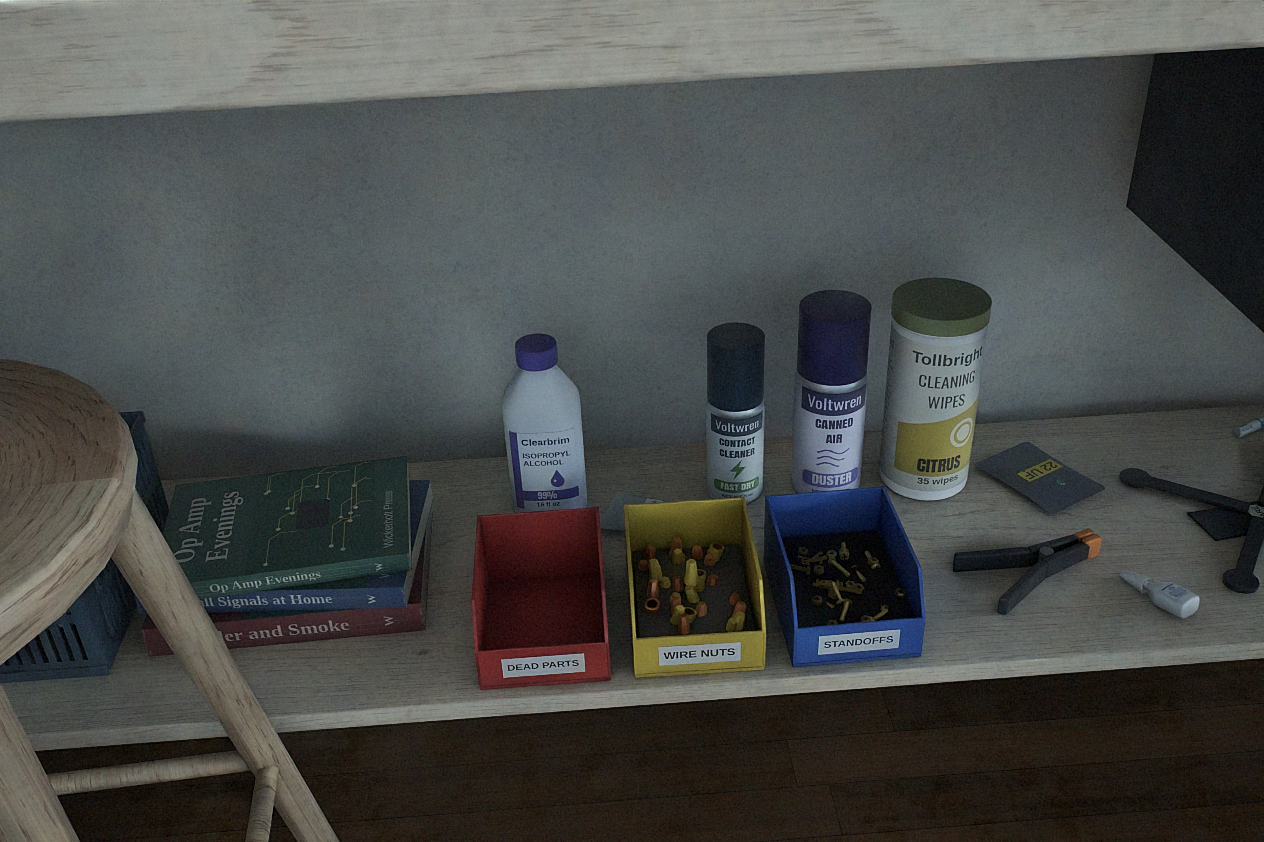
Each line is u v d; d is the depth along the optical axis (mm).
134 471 618
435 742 1171
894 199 1171
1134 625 998
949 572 1065
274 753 885
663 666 964
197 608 787
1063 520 1121
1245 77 903
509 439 1111
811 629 952
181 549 1024
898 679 971
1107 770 1108
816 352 1078
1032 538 1100
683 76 391
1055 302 1242
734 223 1174
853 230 1186
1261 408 1269
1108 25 391
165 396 1236
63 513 570
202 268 1165
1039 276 1225
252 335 1206
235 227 1145
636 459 1236
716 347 1077
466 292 1195
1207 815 1062
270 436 1269
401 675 984
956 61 394
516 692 962
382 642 1018
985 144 1148
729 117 1118
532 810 1097
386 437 1278
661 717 1187
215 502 1081
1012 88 1120
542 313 1213
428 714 959
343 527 1041
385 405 1257
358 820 1096
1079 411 1315
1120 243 1211
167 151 1102
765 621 1021
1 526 563
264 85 384
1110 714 1166
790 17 383
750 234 1181
